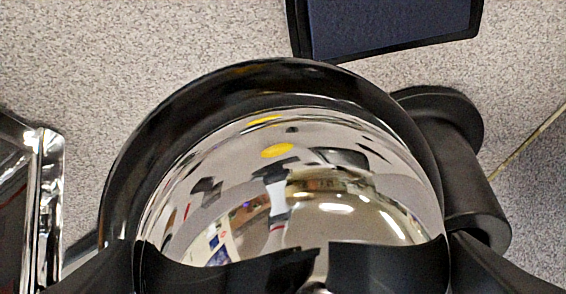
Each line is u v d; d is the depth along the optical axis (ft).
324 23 1.083
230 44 1.152
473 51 1.259
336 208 0.436
